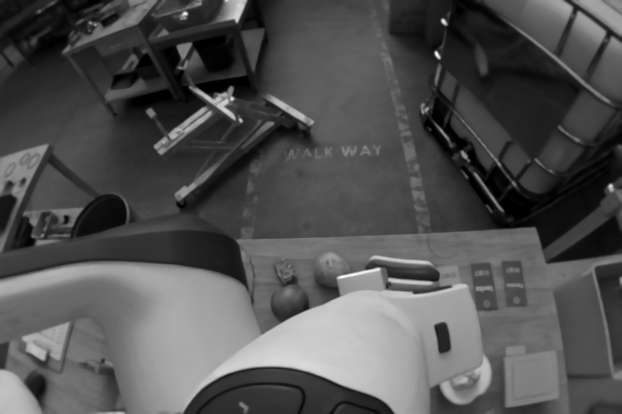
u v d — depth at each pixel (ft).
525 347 1.573
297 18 9.346
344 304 0.467
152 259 0.454
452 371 0.580
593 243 4.427
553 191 3.824
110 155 7.175
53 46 13.727
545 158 3.423
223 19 5.956
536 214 4.540
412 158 5.870
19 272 0.304
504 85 3.514
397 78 7.132
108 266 0.415
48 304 0.329
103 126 7.908
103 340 1.933
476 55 3.777
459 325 0.604
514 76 3.264
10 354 1.903
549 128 3.041
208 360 0.428
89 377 1.792
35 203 6.835
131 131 7.512
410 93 6.810
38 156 3.623
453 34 4.027
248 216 5.679
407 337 0.410
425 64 7.334
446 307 0.617
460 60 4.170
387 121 6.431
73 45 5.743
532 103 3.160
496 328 1.671
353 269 2.006
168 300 0.442
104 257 0.414
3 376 0.743
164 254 0.465
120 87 7.656
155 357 0.404
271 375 0.243
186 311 0.447
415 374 0.311
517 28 2.858
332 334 0.308
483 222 5.011
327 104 6.910
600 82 2.177
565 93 2.600
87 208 4.229
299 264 2.072
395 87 6.966
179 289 0.457
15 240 5.249
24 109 10.097
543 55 2.671
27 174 3.493
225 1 6.534
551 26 2.449
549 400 1.370
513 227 4.708
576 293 2.275
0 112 10.900
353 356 0.272
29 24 10.208
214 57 6.908
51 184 7.082
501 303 1.742
